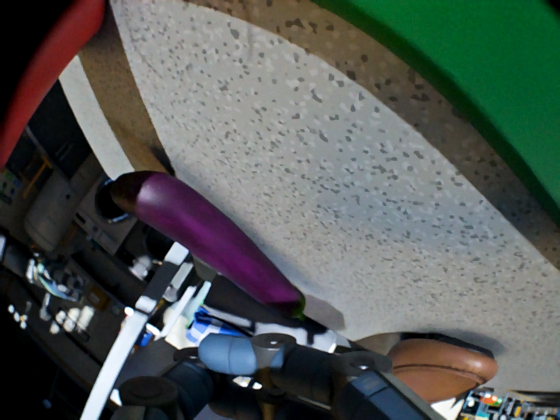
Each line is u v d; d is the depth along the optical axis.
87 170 2.241
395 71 0.070
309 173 0.133
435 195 0.103
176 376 0.080
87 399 2.377
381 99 0.081
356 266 0.197
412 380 0.239
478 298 0.149
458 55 0.052
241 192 0.188
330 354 0.084
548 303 0.114
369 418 0.053
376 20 0.055
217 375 0.099
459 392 0.223
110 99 0.168
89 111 0.214
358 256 0.182
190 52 0.098
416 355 0.224
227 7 0.073
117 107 0.174
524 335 0.157
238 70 0.097
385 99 0.080
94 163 2.294
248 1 0.068
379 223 0.139
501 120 0.059
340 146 0.108
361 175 0.116
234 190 0.191
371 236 0.153
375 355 0.082
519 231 0.091
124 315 2.460
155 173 0.192
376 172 0.110
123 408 0.055
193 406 0.076
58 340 2.041
